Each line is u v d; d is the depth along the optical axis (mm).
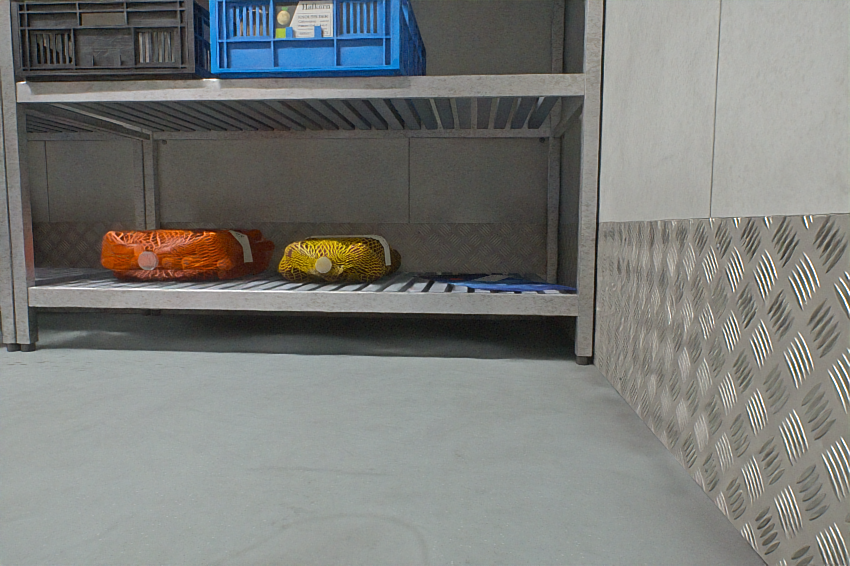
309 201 1880
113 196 1932
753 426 544
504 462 742
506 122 1670
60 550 537
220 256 1529
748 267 558
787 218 489
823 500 434
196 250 1478
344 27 1230
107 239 1417
